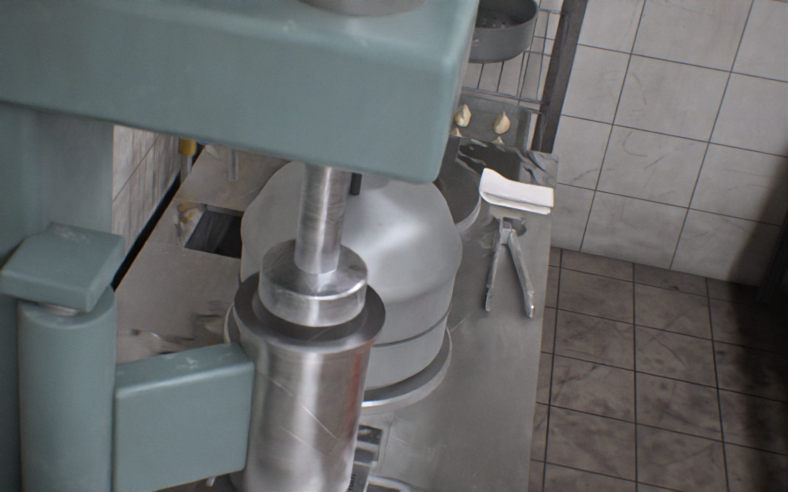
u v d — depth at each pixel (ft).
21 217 3.112
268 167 7.351
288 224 5.365
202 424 3.433
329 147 2.825
